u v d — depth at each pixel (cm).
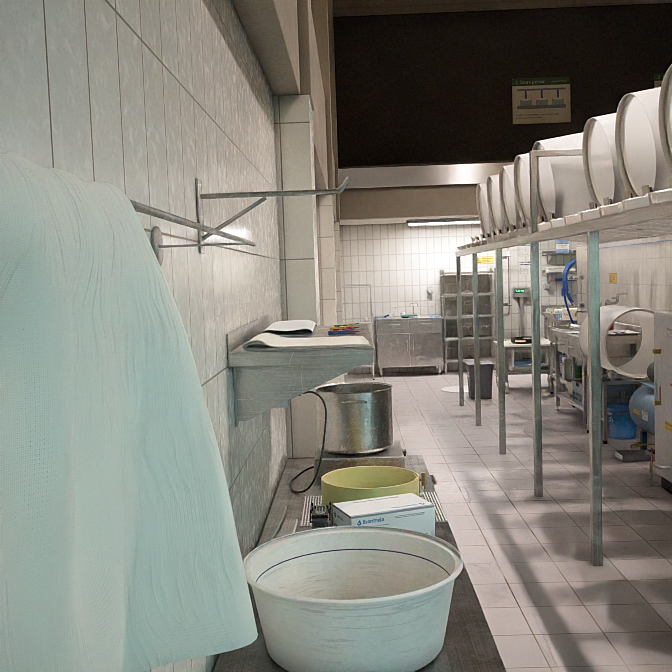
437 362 1276.7
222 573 46.6
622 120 478.0
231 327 182.0
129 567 44.2
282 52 247.3
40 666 32.7
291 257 309.7
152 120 114.4
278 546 163.0
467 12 1290.3
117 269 43.2
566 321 1109.0
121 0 100.4
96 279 38.8
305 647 136.8
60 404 33.3
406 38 1294.9
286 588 162.7
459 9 1279.9
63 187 36.7
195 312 141.0
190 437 47.0
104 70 92.3
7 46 65.9
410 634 136.8
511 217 762.5
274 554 161.7
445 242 1317.2
